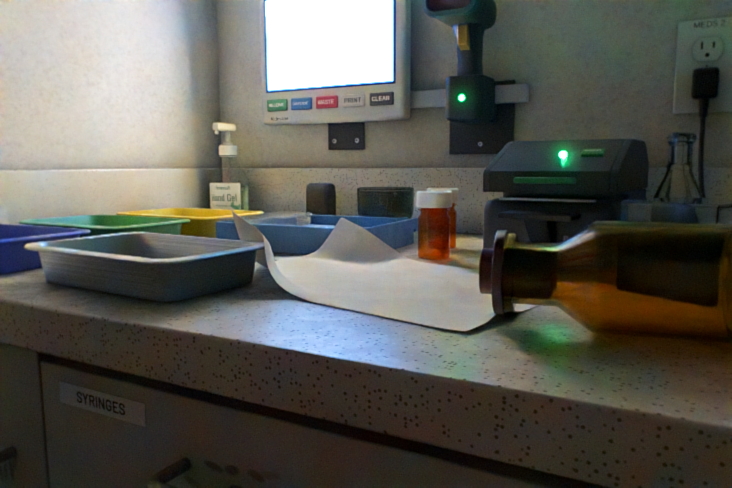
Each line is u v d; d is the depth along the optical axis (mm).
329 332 388
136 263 461
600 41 821
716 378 302
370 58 923
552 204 610
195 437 428
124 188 960
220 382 380
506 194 690
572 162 615
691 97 773
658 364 323
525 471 322
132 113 985
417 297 482
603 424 269
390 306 452
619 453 267
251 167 1137
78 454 497
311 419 389
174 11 1047
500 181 637
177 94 1064
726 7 748
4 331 491
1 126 806
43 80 852
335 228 696
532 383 296
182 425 433
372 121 1003
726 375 306
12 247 600
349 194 1020
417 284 534
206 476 427
